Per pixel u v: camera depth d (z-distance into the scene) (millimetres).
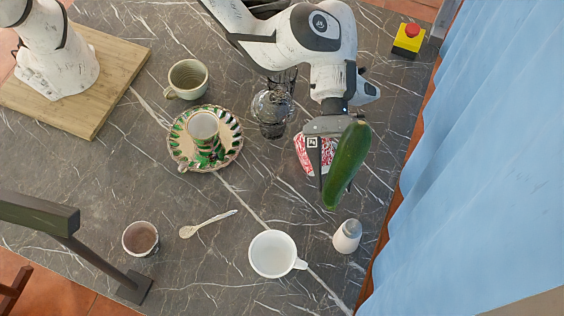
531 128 377
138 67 1196
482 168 474
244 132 1130
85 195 1051
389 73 1215
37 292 1794
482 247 368
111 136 1121
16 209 517
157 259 988
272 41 784
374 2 2499
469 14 996
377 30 1281
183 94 1117
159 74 1205
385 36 1271
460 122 632
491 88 542
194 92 1113
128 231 960
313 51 774
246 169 1086
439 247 480
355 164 735
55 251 992
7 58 2304
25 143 1109
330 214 1039
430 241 526
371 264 1862
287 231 1020
